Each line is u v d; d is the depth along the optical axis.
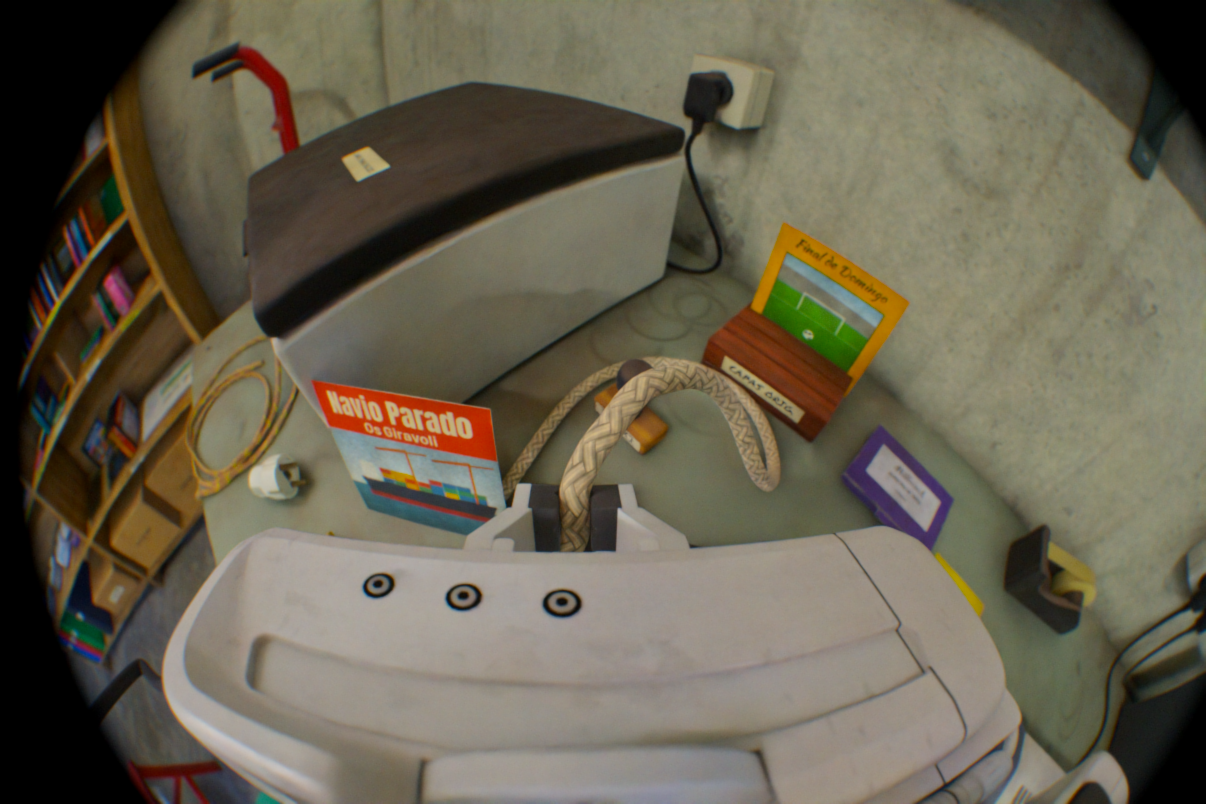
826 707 0.058
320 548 0.079
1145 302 0.123
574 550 0.140
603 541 0.134
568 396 0.327
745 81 0.264
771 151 0.333
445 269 0.220
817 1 0.188
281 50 0.380
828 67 0.234
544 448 0.310
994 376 0.293
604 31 0.334
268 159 0.602
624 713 0.059
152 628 0.465
